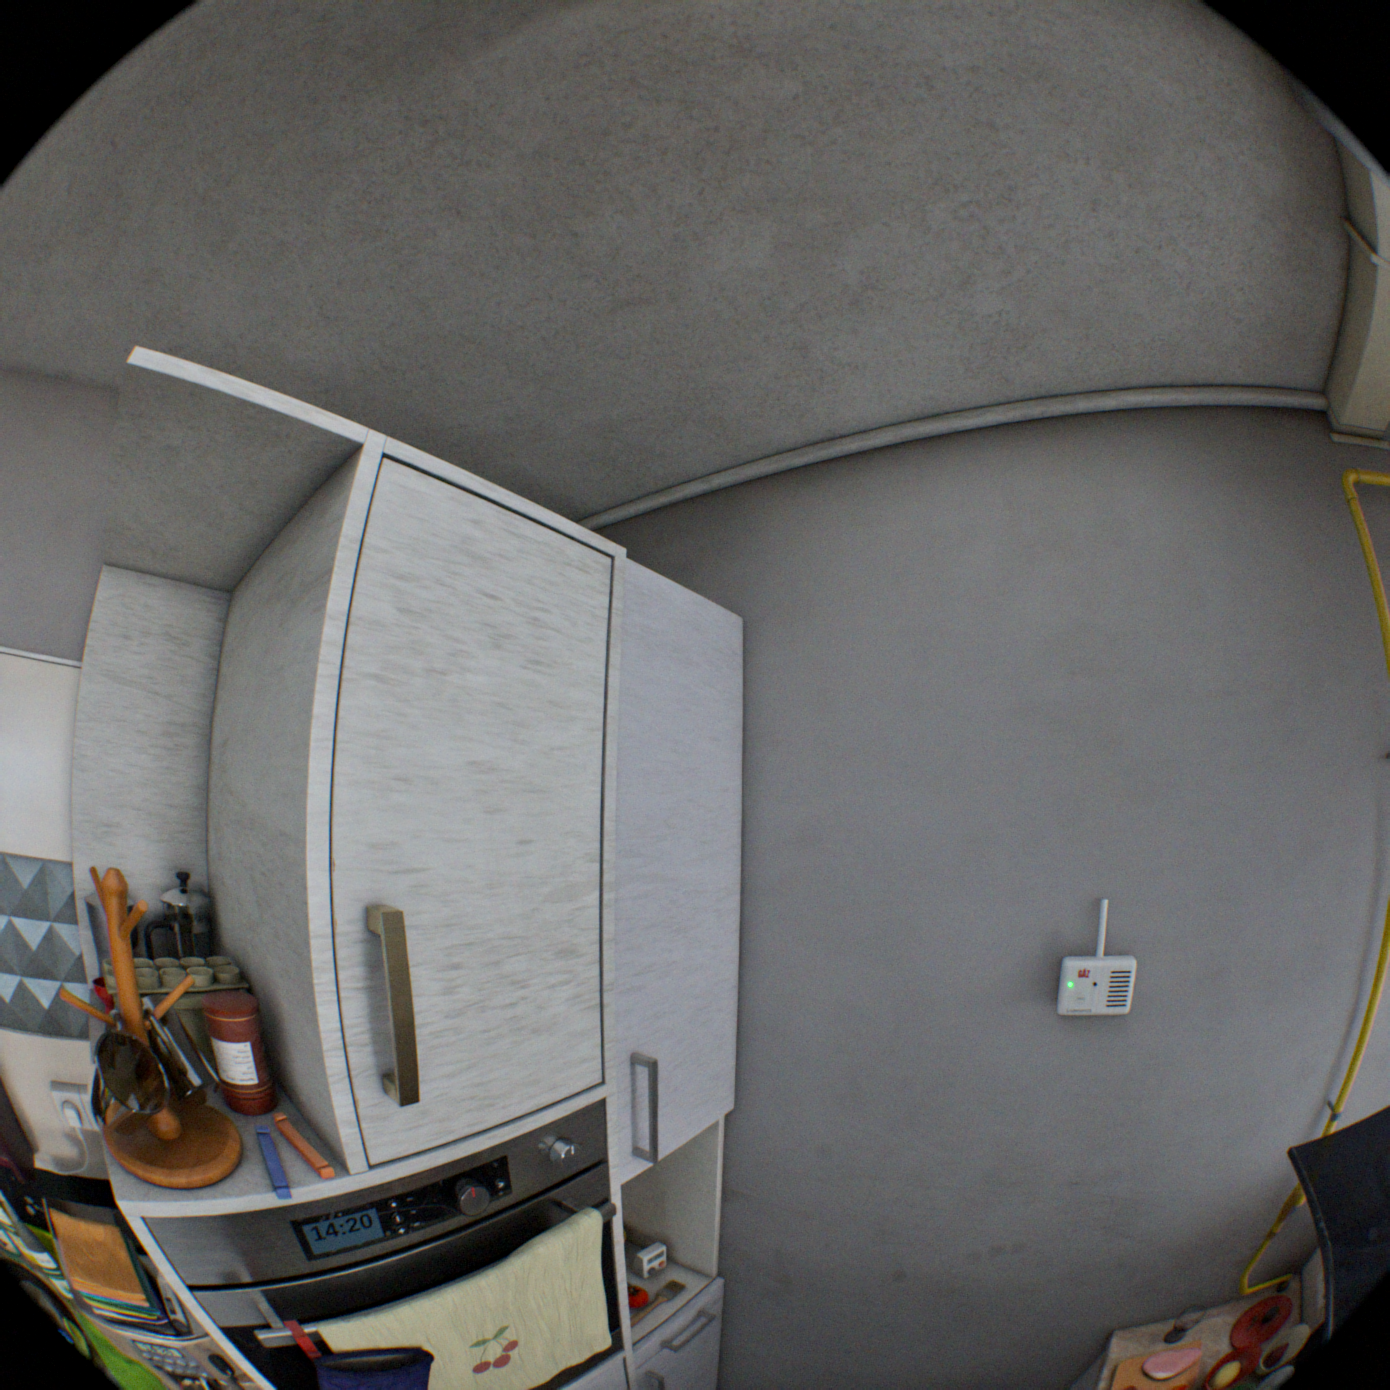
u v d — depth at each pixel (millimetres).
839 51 231
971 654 799
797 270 560
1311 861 456
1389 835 356
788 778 942
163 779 637
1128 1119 546
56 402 371
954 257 495
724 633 962
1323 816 452
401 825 464
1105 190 306
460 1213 414
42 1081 279
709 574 1078
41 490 400
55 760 472
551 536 633
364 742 440
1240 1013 483
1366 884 376
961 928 757
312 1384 153
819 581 951
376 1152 377
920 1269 651
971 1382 473
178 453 362
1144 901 612
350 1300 277
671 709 828
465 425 879
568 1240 465
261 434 379
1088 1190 543
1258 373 464
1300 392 430
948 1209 663
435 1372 260
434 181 379
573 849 637
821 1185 793
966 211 417
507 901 554
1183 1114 493
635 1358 584
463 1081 475
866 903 843
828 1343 683
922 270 529
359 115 245
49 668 463
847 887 863
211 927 673
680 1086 782
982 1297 566
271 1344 141
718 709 932
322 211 367
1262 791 525
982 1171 653
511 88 272
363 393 743
